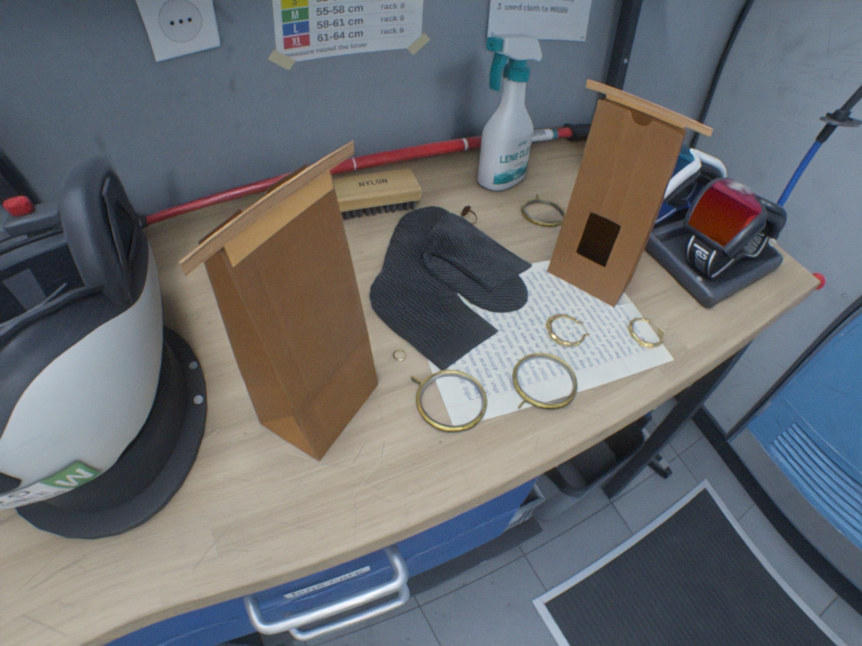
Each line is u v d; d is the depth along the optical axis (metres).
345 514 0.306
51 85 0.390
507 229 0.539
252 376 0.294
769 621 0.887
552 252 0.514
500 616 0.941
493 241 0.514
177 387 0.337
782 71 0.712
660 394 0.385
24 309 0.303
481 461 0.339
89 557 0.257
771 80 0.735
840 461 0.804
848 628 0.892
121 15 0.379
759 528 1.055
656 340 0.428
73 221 0.186
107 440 0.217
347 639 0.887
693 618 0.898
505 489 0.344
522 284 0.467
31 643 0.224
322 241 0.255
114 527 0.269
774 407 0.949
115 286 0.213
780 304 0.479
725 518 1.084
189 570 0.263
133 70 0.420
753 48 0.743
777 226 0.459
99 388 0.201
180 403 0.336
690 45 0.767
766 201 0.440
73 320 0.185
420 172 0.624
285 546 0.285
